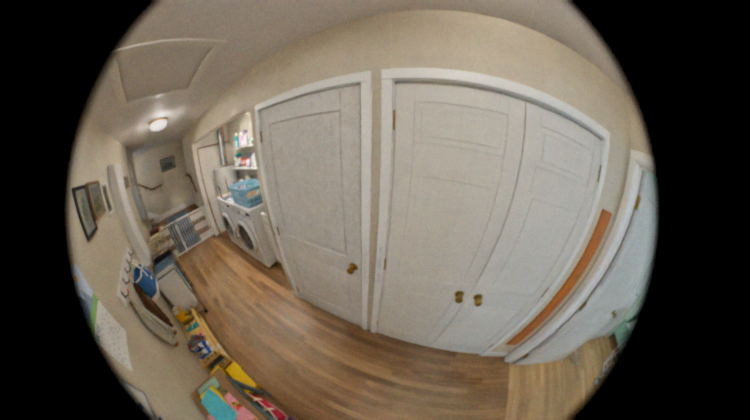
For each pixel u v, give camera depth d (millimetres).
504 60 324
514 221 576
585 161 266
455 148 597
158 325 341
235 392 335
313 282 1493
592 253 304
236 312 1461
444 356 1107
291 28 478
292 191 1102
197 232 2635
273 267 2282
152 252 1150
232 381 424
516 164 492
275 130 958
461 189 652
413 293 1010
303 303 1764
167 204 2433
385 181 778
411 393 820
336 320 1587
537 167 442
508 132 461
